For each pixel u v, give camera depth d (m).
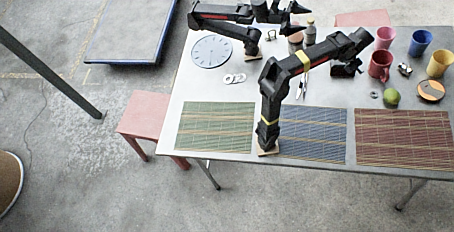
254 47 1.476
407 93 1.299
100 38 2.604
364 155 1.211
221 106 1.437
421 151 1.178
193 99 1.488
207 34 1.666
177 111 1.473
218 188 1.984
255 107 1.404
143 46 2.466
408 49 1.370
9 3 3.429
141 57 2.415
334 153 1.236
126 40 2.534
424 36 1.331
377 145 1.219
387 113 1.272
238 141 1.339
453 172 1.126
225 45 1.603
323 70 1.427
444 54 1.265
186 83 1.540
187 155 1.357
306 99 1.374
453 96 1.256
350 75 1.383
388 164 1.178
